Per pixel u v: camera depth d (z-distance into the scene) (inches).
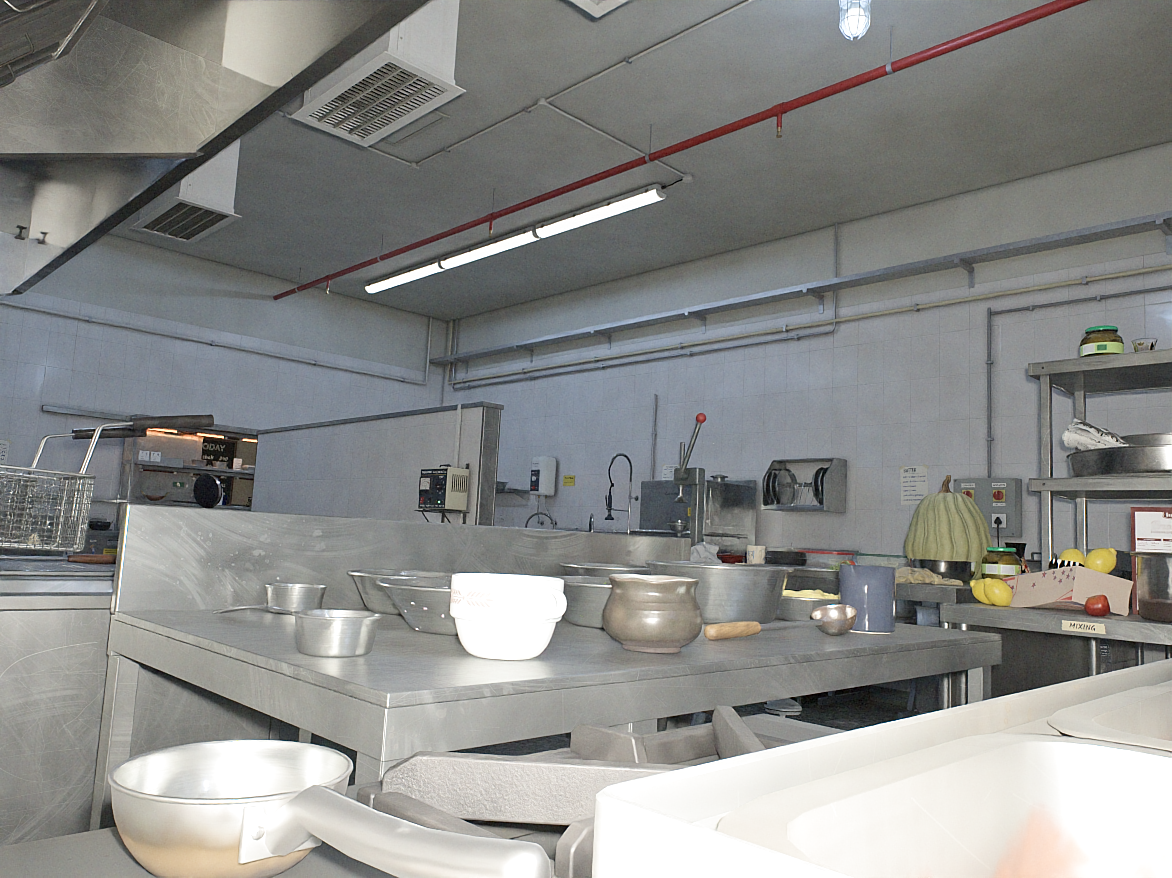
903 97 184.54
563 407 335.30
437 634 42.69
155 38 94.41
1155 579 78.38
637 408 307.14
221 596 49.79
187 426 61.79
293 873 16.32
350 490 220.08
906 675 50.30
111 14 90.44
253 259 320.89
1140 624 76.89
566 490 328.59
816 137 204.27
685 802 6.05
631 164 204.03
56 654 48.48
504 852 11.25
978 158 210.64
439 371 394.83
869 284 247.73
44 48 83.09
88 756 49.36
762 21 160.60
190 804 14.83
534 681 30.64
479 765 20.48
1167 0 148.78
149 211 152.15
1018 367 215.71
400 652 35.63
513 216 264.48
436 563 60.15
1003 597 91.11
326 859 17.10
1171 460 91.47
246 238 297.70
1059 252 211.95
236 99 94.73
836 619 54.16
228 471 312.34
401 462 204.50
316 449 235.82
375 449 213.66
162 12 89.61
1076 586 84.65
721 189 236.65
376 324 373.07
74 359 291.50
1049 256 213.51
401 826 13.05
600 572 62.51
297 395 346.43
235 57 96.49
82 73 89.21
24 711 47.30
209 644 36.55
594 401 323.30
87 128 89.30
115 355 300.41
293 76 79.90
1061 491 104.58
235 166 148.07
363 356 367.96
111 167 128.69
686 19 161.19
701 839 4.82
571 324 337.61
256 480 261.04
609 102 193.03
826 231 259.99
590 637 44.90
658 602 38.89
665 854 4.98
